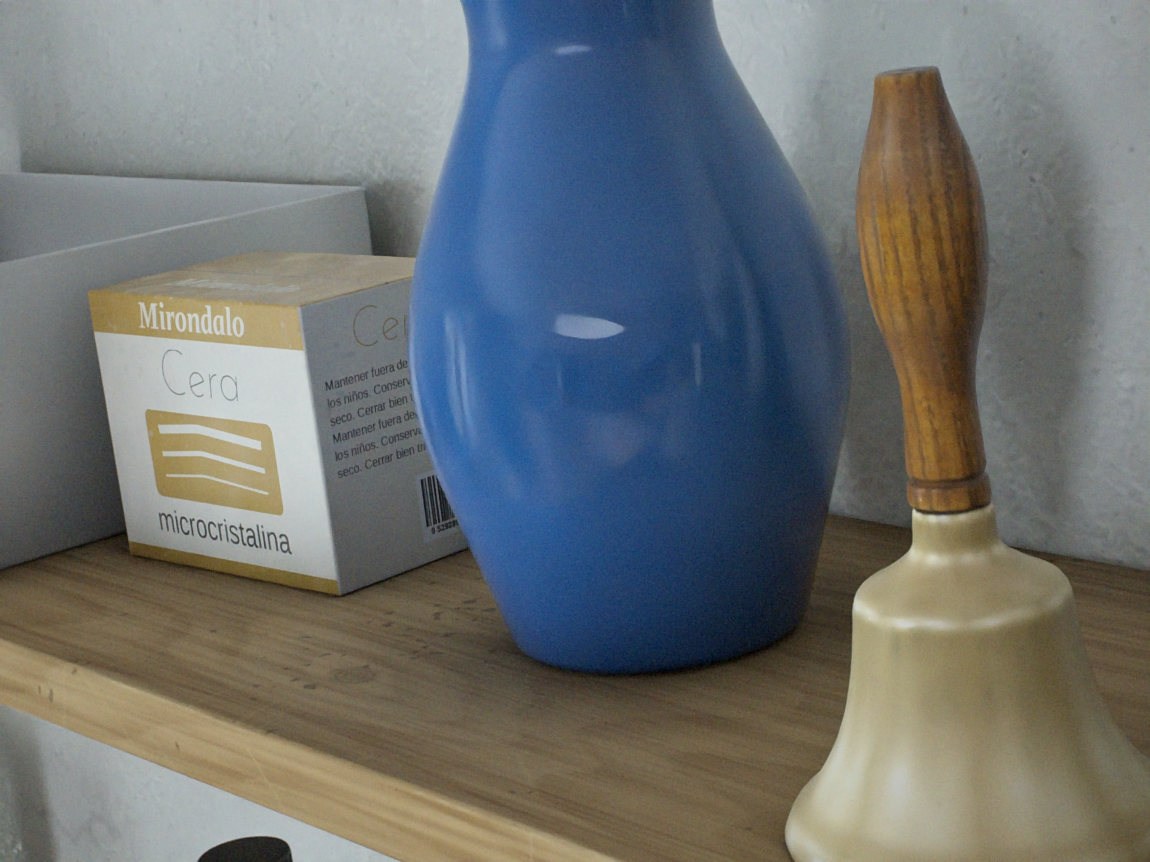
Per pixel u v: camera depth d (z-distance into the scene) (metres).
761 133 0.629
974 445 0.496
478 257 0.613
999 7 0.676
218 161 1.008
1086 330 0.678
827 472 0.640
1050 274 0.683
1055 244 0.679
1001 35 0.677
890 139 0.482
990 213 0.695
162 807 1.182
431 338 0.626
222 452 0.768
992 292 0.701
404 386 0.753
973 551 0.498
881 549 0.724
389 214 0.923
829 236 0.746
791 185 0.631
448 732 0.614
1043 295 0.687
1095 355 0.678
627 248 0.599
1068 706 0.494
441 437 0.632
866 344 0.744
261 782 0.637
